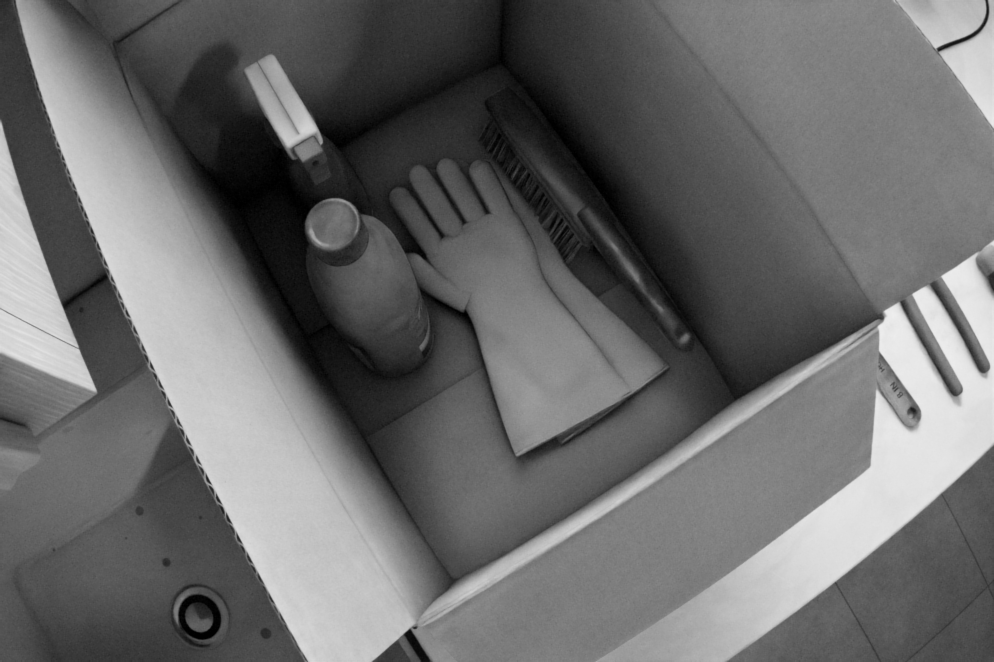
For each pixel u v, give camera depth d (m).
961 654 1.534
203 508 1.088
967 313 0.775
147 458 1.012
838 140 0.414
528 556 0.426
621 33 0.557
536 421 0.728
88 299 0.834
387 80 0.749
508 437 0.742
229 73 0.607
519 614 0.448
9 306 0.241
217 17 0.541
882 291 0.436
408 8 0.667
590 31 0.602
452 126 0.811
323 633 0.297
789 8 0.396
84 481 0.954
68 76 0.373
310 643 0.280
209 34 0.552
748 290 0.601
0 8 0.449
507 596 0.432
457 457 0.738
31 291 0.267
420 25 0.699
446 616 0.419
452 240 0.767
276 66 0.531
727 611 0.713
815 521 0.731
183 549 1.075
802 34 0.398
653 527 0.458
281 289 0.774
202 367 0.345
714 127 0.516
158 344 0.310
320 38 0.637
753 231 0.546
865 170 0.407
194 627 1.047
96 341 0.824
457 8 0.705
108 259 0.306
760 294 0.586
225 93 0.626
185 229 0.444
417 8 0.674
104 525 1.081
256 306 0.544
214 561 1.071
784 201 0.486
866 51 0.365
